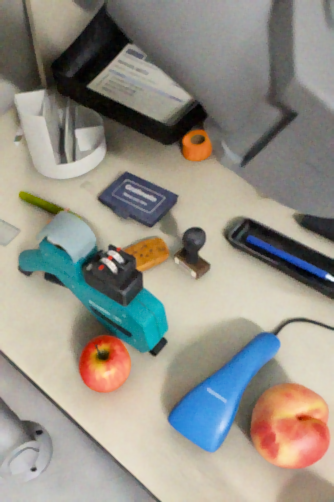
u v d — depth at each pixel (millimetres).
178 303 593
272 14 218
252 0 218
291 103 221
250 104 238
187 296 595
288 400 437
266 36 220
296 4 207
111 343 516
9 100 862
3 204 729
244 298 578
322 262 568
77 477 645
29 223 701
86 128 700
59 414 690
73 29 805
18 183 743
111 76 801
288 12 209
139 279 483
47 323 621
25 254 623
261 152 259
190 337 571
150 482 509
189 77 243
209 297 588
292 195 280
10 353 614
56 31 784
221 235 623
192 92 253
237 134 262
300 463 437
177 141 713
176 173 685
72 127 742
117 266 472
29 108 670
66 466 655
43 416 694
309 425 422
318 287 547
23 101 660
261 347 496
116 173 709
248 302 574
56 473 654
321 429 420
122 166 713
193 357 559
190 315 583
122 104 708
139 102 760
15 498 651
